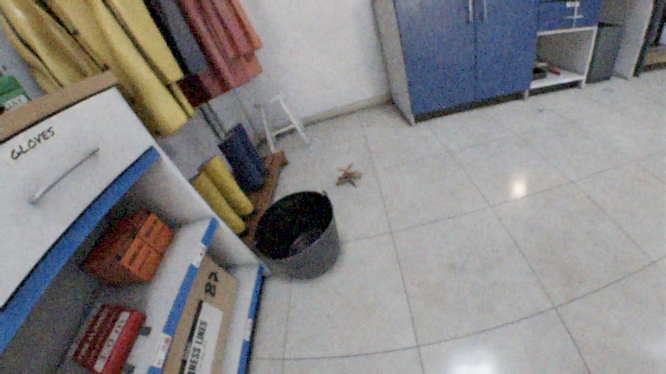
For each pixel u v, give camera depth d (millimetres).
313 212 974
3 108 181
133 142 410
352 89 1884
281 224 953
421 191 1022
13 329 144
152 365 324
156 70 472
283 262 704
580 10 889
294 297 804
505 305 554
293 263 714
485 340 507
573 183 751
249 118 2017
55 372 325
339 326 676
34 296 183
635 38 965
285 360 628
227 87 890
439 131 1357
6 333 135
